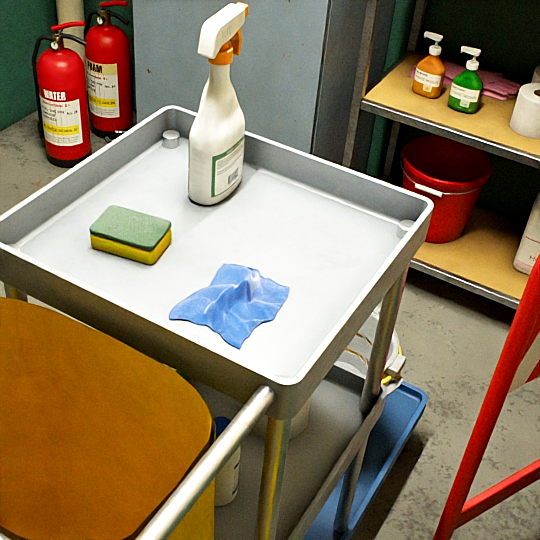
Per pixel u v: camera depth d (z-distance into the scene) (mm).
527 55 2278
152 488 1069
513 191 2527
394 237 1159
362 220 1185
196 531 909
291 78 2145
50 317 988
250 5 2089
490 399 1321
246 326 995
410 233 1080
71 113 2724
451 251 2403
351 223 1178
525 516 1886
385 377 1752
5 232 1062
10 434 1141
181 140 1319
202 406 892
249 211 1184
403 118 2121
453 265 2354
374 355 1311
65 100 2686
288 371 949
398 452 1811
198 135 1117
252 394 899
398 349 1662
